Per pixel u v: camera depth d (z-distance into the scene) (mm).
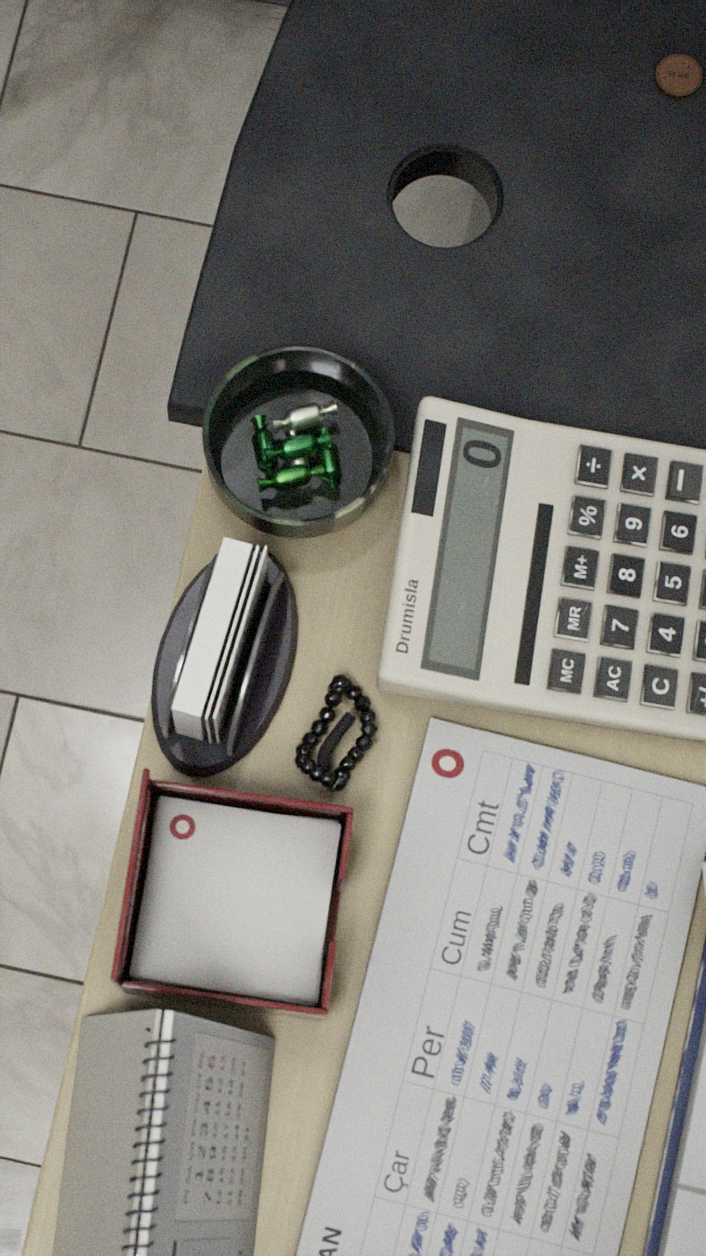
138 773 945
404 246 998
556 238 998
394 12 1024
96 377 1783
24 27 1853
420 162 1019
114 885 935
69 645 1732
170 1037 786
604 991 915
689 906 922
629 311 989
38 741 1715
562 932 921
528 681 931
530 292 992
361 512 950
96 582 1743
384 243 998
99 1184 834
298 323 990
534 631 936
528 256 996
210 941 898
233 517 970
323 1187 899
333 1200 898
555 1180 898
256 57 1843
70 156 1826
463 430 947
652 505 951
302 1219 903
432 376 984
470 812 932
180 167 1822
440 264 996
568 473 952
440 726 941
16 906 1687
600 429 977
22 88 1840
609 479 953
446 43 1020
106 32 1850
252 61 1842
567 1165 899
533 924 921
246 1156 883
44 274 1802
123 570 1745
